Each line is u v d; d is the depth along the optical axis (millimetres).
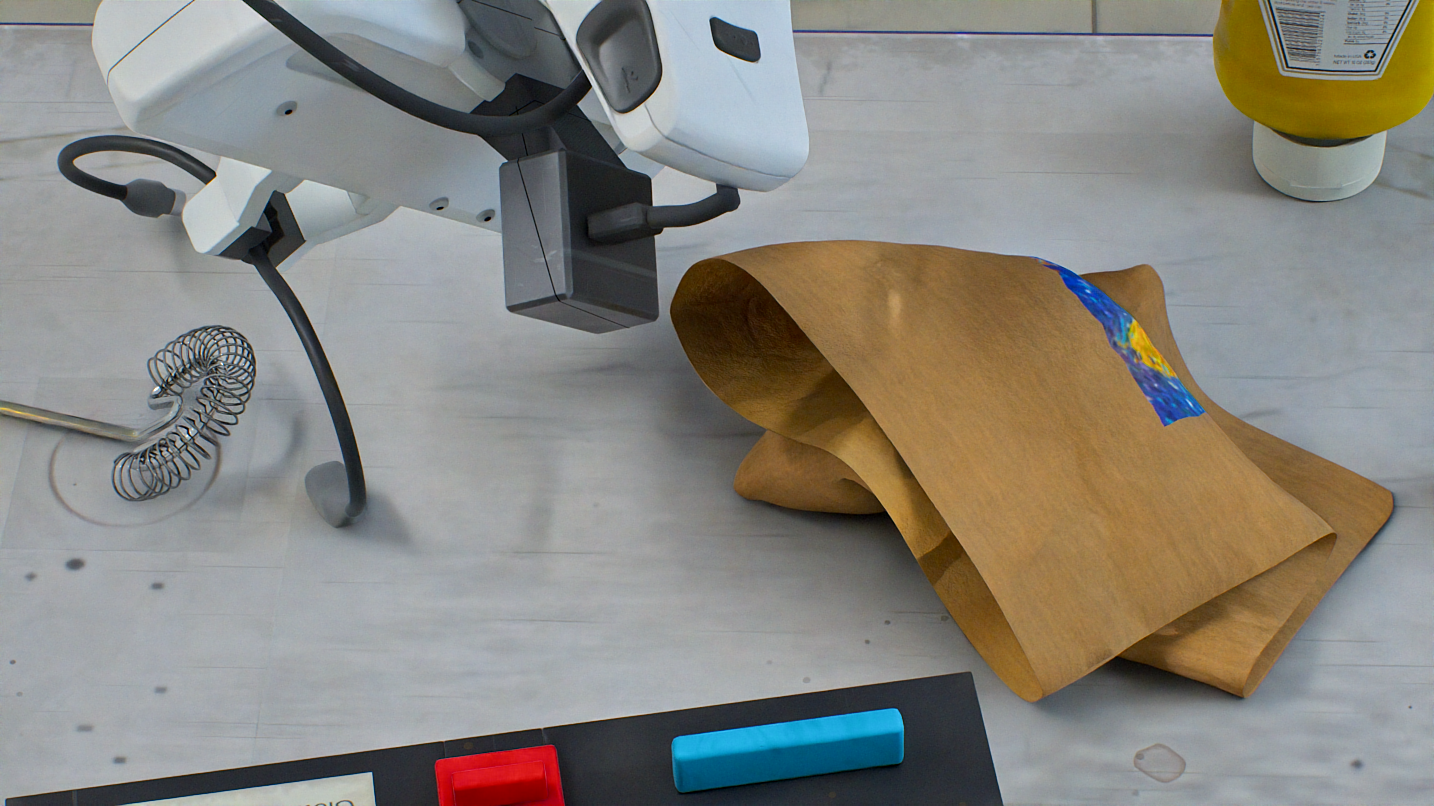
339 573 1161
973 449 1120
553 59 1128
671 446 1192
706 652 1137
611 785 1032
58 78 1313
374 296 1239
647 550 1164
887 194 1263
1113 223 1251
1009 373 1131
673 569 1158
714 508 1174
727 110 1051
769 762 1024
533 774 1017
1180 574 1113
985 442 1122
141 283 1246
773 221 1256
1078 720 1116
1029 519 1112
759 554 1161
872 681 1127
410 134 1117
